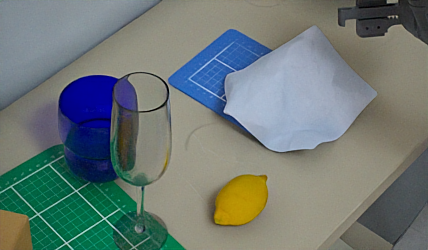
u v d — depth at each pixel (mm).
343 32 1326
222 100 1224
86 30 1258
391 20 1037
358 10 1022
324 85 1180
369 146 1191
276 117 1171
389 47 1311
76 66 1254
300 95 1178
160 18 1324
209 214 1108
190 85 1239
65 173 1131
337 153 1180
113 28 1303
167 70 1258
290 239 1091
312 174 1156
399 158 1180
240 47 1291
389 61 1293
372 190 1146
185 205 1114
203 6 1346
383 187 1169
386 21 1036
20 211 1092
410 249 1191
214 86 1240
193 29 1313
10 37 1148
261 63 1186
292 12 1348
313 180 1150
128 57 1270
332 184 1147
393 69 1283
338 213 1119
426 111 1236
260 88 1165
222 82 1246
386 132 1208
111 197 1112
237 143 1182
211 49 1285
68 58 1259
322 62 1181
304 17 1342
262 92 1163
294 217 1112
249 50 1288
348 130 1206
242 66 1267
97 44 1293
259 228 1099
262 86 1165
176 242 1075
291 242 1088
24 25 1156
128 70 1254
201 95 1228
